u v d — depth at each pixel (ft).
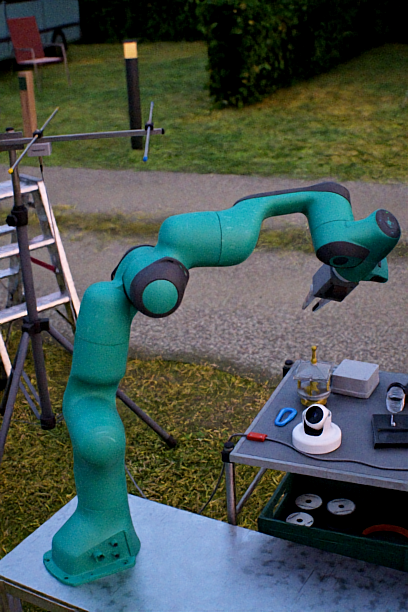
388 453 6.147
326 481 7.600
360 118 28.844
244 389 11.358
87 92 37.526
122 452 5.620
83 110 32.950
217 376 11.752
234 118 29.486
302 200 5.840
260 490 9.203
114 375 5.629
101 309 5.460
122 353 5.619
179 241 5.427
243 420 10.617
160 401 11.170
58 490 9.369
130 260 5.580
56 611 5.859
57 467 9.799
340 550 6.616
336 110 30.379
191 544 6.295
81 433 5.534
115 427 5.556
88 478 5.839
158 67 44.857
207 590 5.806
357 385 6.916
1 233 12.532
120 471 5.926
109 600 5.748
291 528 6.736
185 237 5.427
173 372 11.929
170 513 6.672
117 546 6.056
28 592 5.943
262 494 9.132
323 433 6.220
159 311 5.351
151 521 6.584
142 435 10.400
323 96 33.433
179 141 26.348
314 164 22.682
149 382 11.629
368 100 31.900
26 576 6.008
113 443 5.525
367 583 5.769
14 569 6.085
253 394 11.225
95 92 37.444
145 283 5.284
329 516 7.591
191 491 9.253
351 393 6.961
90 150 25.747
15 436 10.493
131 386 11.593
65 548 5.964
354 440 6.343
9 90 40.306
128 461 9.809
